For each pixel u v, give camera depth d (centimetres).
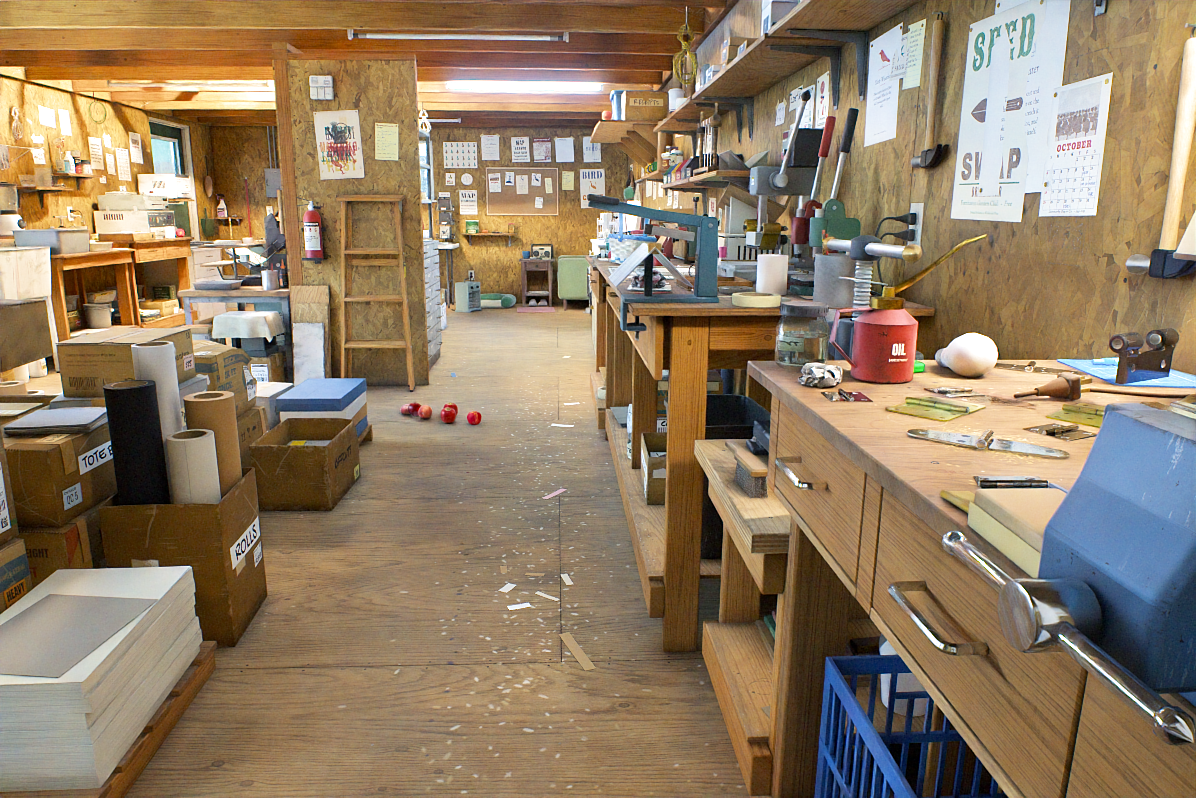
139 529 198.0
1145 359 101.1
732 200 283.4
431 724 177.3
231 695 187.0
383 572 252.5
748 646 178.1
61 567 193.4
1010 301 153.8
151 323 677.0
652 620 223.8
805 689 121.3
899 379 100.3
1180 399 93.0
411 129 488.9
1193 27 105.1
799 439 101.2
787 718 122.3
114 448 197.1
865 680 162.3
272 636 213.6
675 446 194.4
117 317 669.0
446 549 270.2
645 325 194.1
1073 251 134.6
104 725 146.5
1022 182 149.0
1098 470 34.3
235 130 939.1
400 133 489.0
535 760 165.9
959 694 60.7
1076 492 35.1
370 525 290.4
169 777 159.2
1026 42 146.9
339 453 313.2
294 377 505.9
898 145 203.9
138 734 159.8
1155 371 102.8
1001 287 157.0
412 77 482.1
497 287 998.0
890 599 73.5
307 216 486.8
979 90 163.8
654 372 190.2
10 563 172.8
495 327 792.5
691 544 200.5
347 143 488.5
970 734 59.0
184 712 180.3
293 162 489.4
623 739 172.7
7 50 539.3
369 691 189.4
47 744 141.3
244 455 307.6
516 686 192.0
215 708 182.0
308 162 489.9
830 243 165.1
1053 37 138.7
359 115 485.3
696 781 159.9
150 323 675.4
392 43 496.5
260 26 434.7
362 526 289.4
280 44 473.7
